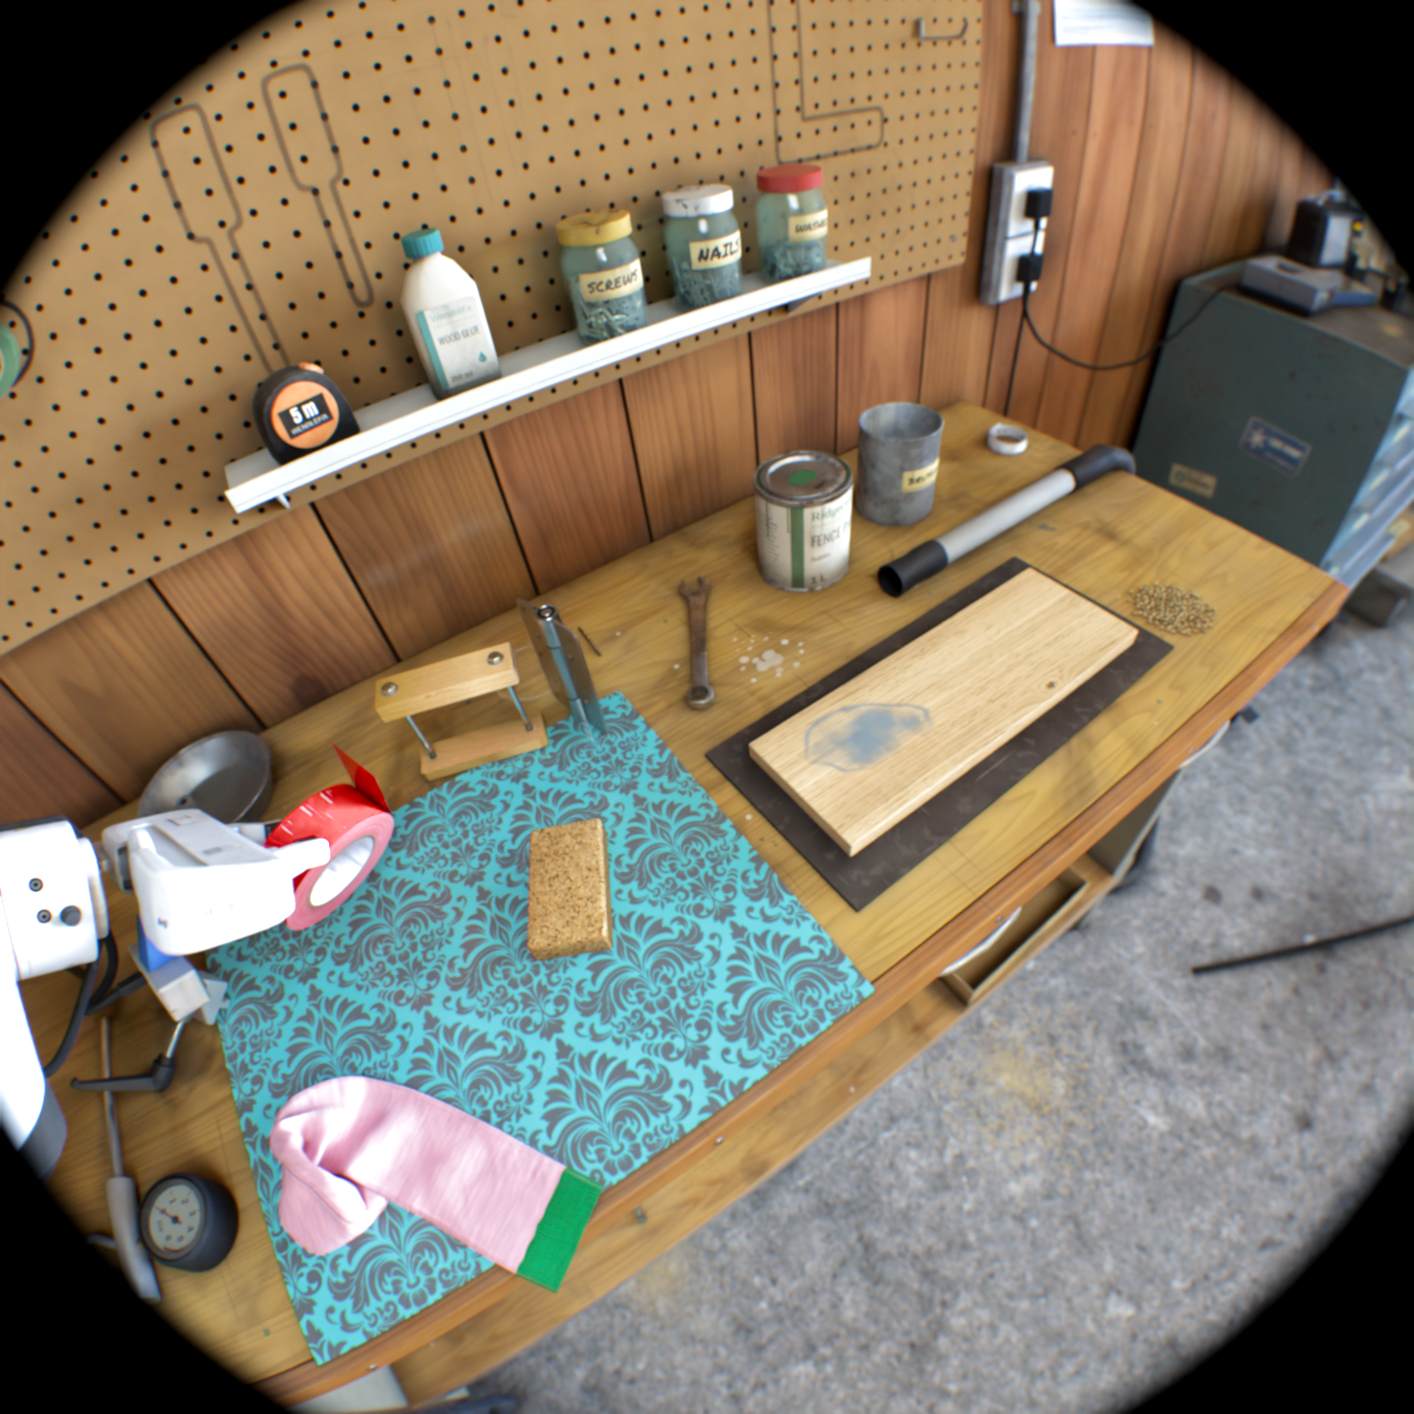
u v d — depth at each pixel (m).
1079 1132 1.171
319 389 0.535
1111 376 1.332
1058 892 1.234
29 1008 0.561
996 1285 1.033
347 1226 0.419
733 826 0.626
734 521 0.949
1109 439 1.470
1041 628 0.722
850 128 0.711
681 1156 0.458
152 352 0.499
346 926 0.597
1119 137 0.961
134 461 0.535
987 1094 1.237
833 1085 1.070
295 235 0.510
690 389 0.836
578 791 0.670
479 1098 0.493
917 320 0.969
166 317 0.490
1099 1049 1.261
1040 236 0.946
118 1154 0.461
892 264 0.854
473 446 0.730
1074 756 0.640
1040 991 1.349
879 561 0.859
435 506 0.744
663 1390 0.982
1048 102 0.853
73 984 0.577
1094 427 1.406
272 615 0.709
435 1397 0.827
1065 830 0.591
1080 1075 1.235
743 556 0.895
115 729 0.673
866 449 0.852
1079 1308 0.989
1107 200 1.031
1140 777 0.616
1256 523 1.349
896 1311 1.028
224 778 0.728
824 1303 1.048
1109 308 1.200
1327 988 1.260
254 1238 0.435
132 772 0.709
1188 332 1.277
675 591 0.862
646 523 0.917
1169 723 0.652
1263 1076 1.178
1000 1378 0.939
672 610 0.838
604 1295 0.959
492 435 0.734
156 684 0.675
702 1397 0.971
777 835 0.618
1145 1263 1.015
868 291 0.860
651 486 0.887
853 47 0.654
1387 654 1.809
